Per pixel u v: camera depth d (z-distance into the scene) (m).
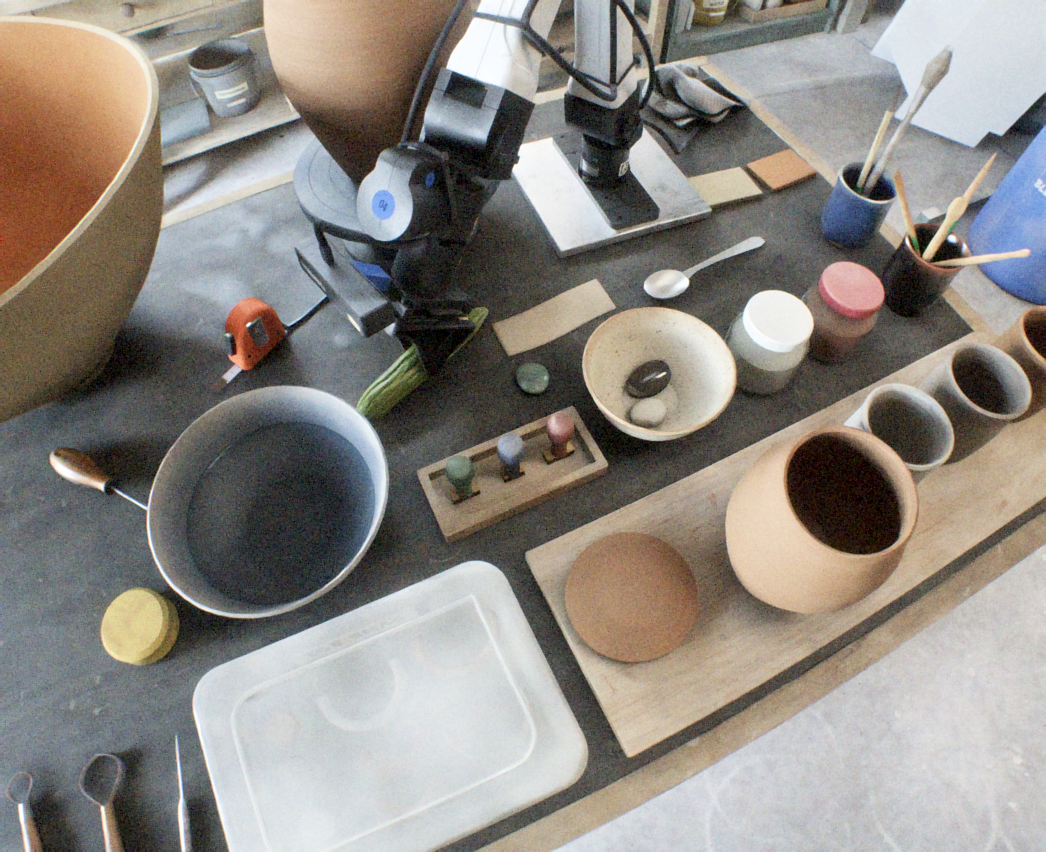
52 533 0.607
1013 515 0.588
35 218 0.715
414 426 0.668
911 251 0.674
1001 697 1.199
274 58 0.550
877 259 0.787
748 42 2.412
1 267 0.714
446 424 0.669
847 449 0.502
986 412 0.528
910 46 2.058
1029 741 1.155
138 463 0.648
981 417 0.534
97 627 0.559
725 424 0.666
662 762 0.503
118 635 0.527
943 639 1.265
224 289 0.769
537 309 0.742
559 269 0.775
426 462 0.648
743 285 0.762
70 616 0.564
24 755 0.500
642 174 0.841
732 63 2.361
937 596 0.567
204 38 2.096
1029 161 1.563
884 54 2.290
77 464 0.612
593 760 0.507
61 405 0.686
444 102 0.509
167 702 0.526
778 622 0.544
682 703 0.512
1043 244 1.583
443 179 0.507
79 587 0.578
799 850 1.076
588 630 0.529
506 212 0.827
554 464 0.638
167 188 2.024
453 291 0.615
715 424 0.666
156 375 0.705
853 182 0.776
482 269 0.776
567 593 0.547
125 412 0.681
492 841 0.476
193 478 0.575
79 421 0.675
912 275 0.688
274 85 2.045
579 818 0.482
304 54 0.517
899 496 0.460
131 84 0.594
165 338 0.733
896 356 0.709
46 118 0.672
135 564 0.592
